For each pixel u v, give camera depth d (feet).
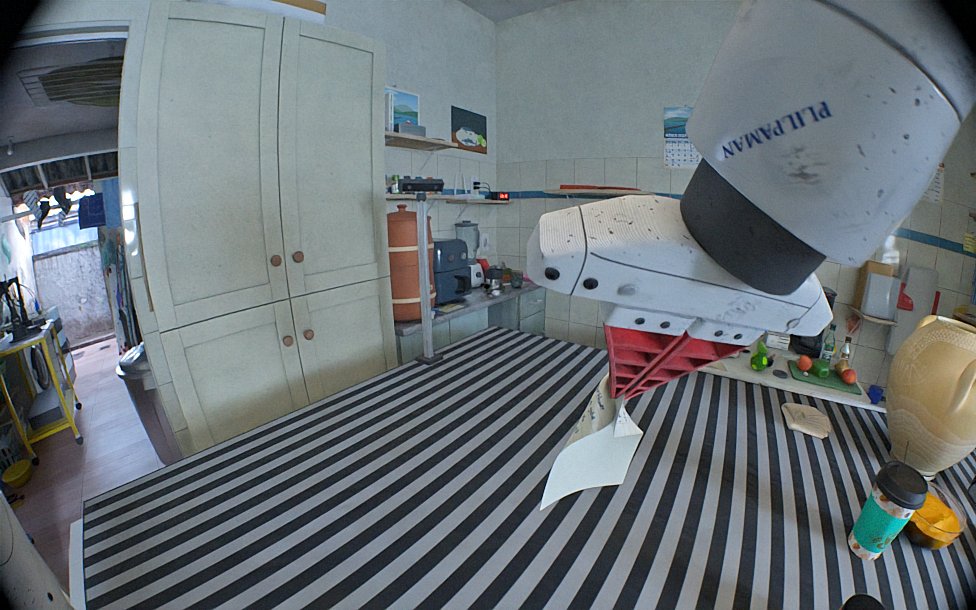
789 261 0.263
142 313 2.862
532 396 2.657
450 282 5.552
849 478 1.370
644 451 1.953
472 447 2.063
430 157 6.098
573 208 0.396
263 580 1.066
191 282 2.348
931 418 1.001
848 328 4.218
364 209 3.694
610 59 5.528
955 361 0.897
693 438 2.025
